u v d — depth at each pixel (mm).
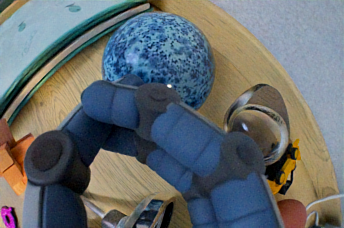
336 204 127
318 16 54
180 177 55
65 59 118
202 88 102
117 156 123
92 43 138
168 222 112
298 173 166
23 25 79
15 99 87
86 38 120
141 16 79
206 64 94
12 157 62
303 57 101
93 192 112
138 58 78
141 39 75
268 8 91
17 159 71
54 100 118
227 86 161
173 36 77
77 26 98
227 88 161
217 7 118
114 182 118
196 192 50
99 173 117
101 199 112
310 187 171
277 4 80
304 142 148
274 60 119
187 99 100
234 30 125
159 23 75
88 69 131
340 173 124
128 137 59
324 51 74
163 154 57
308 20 67
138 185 122
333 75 79
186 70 86
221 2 124
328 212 155
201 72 93
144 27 75
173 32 77
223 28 133
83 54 133
